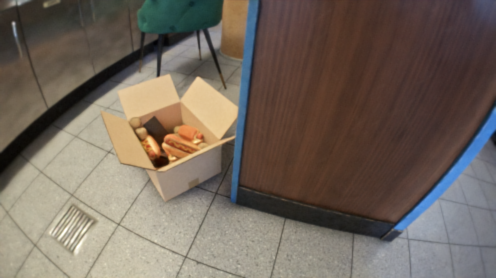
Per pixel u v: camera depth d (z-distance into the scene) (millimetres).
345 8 332
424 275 566
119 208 705
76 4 825
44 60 765
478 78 296
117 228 645
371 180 556
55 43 797
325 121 490
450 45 291
